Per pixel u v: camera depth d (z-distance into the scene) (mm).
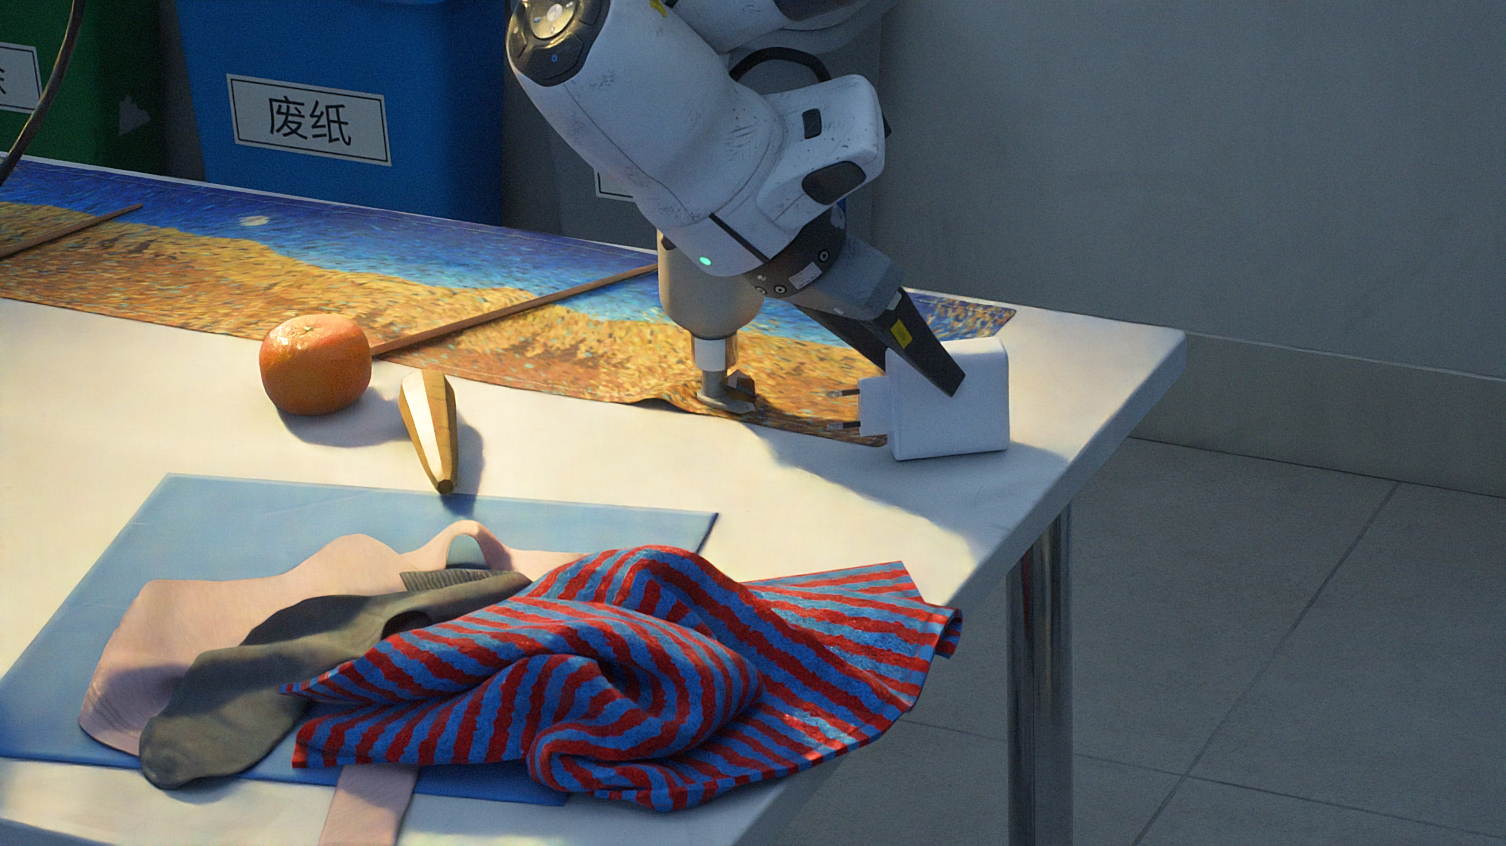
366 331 2560
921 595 2214
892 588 2223
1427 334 3921
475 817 2031
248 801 2052
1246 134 3919
